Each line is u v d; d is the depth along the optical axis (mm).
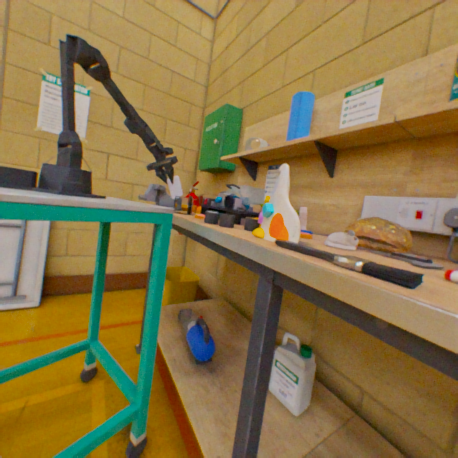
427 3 716
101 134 1779
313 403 780
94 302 971
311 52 1110
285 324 1094
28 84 1513
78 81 1658
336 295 269
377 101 800
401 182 715
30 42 1493
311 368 728
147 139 867
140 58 1862
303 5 1186
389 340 254
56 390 944
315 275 296
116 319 1529
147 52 1886
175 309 1304
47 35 1534
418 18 733
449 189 617
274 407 741
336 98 943
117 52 1768
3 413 824
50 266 1705
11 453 709
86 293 1838
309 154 1033
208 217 659
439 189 634
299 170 1080
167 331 1078
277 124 1245
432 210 604
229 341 1069
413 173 690
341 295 264
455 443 578
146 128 841
